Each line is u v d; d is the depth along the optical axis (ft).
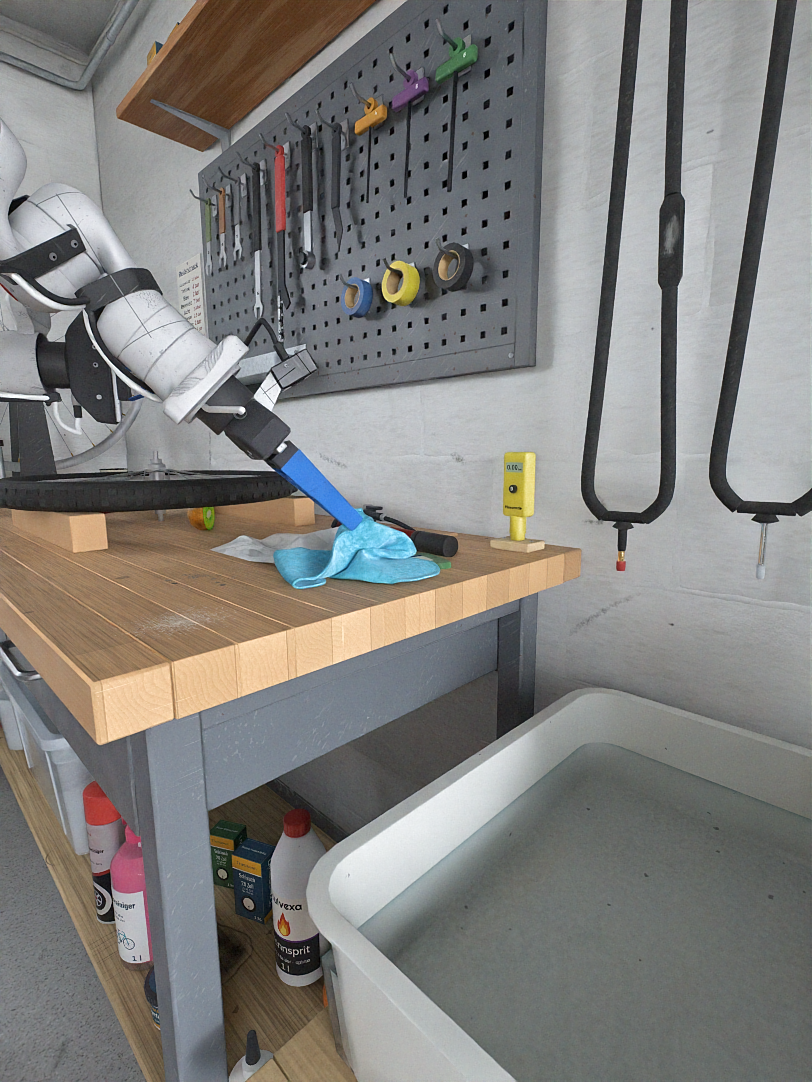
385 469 3.321
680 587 2.184
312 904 1.190
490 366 2.601
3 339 2.006
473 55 2.366
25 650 1.473
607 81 2.135
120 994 2.609
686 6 1.701
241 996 2.596
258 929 2.960
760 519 1.708
